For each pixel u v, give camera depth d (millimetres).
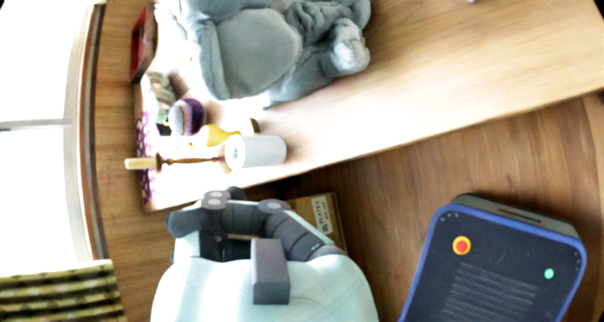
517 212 651
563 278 459
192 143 633
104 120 916
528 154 730
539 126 695
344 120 361
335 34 286
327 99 377
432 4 266
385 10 307
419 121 295
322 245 167
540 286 504
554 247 488
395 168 1078
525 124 730
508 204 717
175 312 109
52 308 621
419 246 1017
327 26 293
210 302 112
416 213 1025
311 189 1370
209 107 580
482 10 229
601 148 530
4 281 472
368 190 1164
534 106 207
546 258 501
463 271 664
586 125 568
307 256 163
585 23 148
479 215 639
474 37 241
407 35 293
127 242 901
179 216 181
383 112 324
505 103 228
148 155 869
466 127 268
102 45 929
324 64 315
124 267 869
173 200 737
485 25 230
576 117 593
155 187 834
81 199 820
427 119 288
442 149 946
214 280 123
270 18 241
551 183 673
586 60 157
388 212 1106
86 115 866
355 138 352
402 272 1066
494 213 620
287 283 106
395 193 1083
